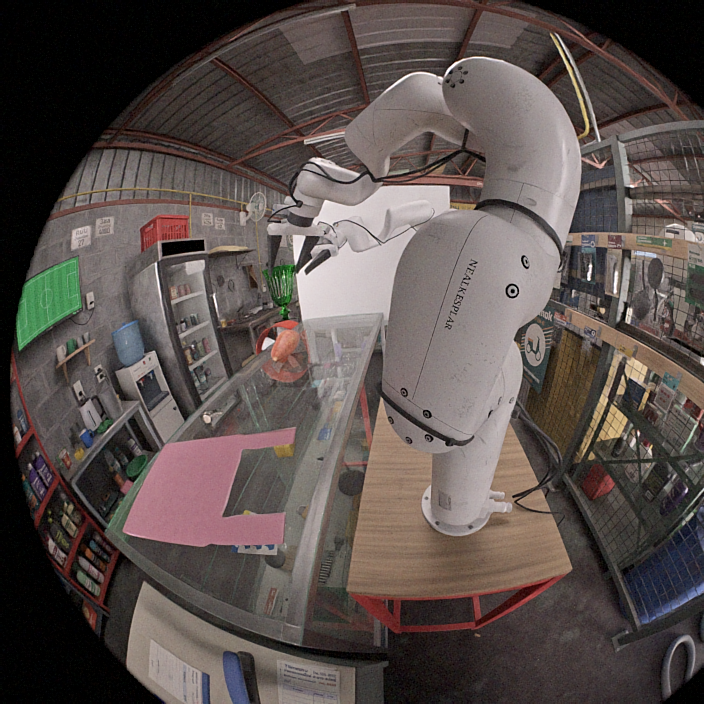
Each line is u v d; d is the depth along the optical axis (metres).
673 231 0.411
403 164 3.973
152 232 0.844
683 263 0.393
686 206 0.295
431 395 0.169
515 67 0.053
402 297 0.154
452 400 0.163
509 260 0.111
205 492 0.306
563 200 0.126
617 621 0.495
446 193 1.142
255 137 1.488
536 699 0.288
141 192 0.671
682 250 0.361
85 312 0.521
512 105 0.081
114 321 0.864
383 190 1.119
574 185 0.118
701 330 1.090
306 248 0.521
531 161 0.112
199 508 0.274
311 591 0.212
